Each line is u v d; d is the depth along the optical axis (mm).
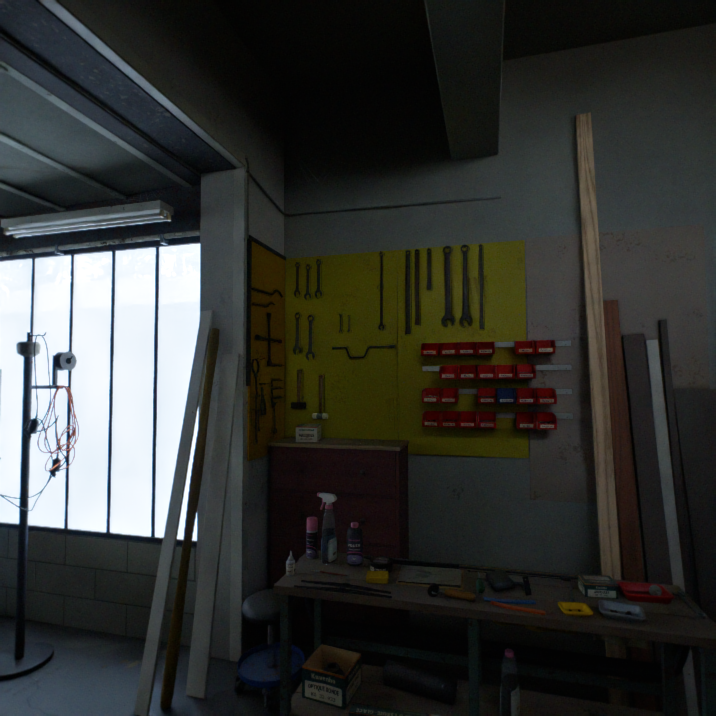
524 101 3016
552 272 2909
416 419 3092
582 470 2817
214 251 2905
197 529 2855
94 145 2529
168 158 2697
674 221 2763
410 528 3092
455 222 3099
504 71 3057
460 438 3013
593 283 2683
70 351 3285
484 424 2811
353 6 2616
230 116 2730
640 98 2839
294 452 2955
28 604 3243
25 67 1918
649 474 2514
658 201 2789
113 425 3173
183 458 2635
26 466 2785
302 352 3325
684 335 2707
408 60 3056
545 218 2952
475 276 3031
